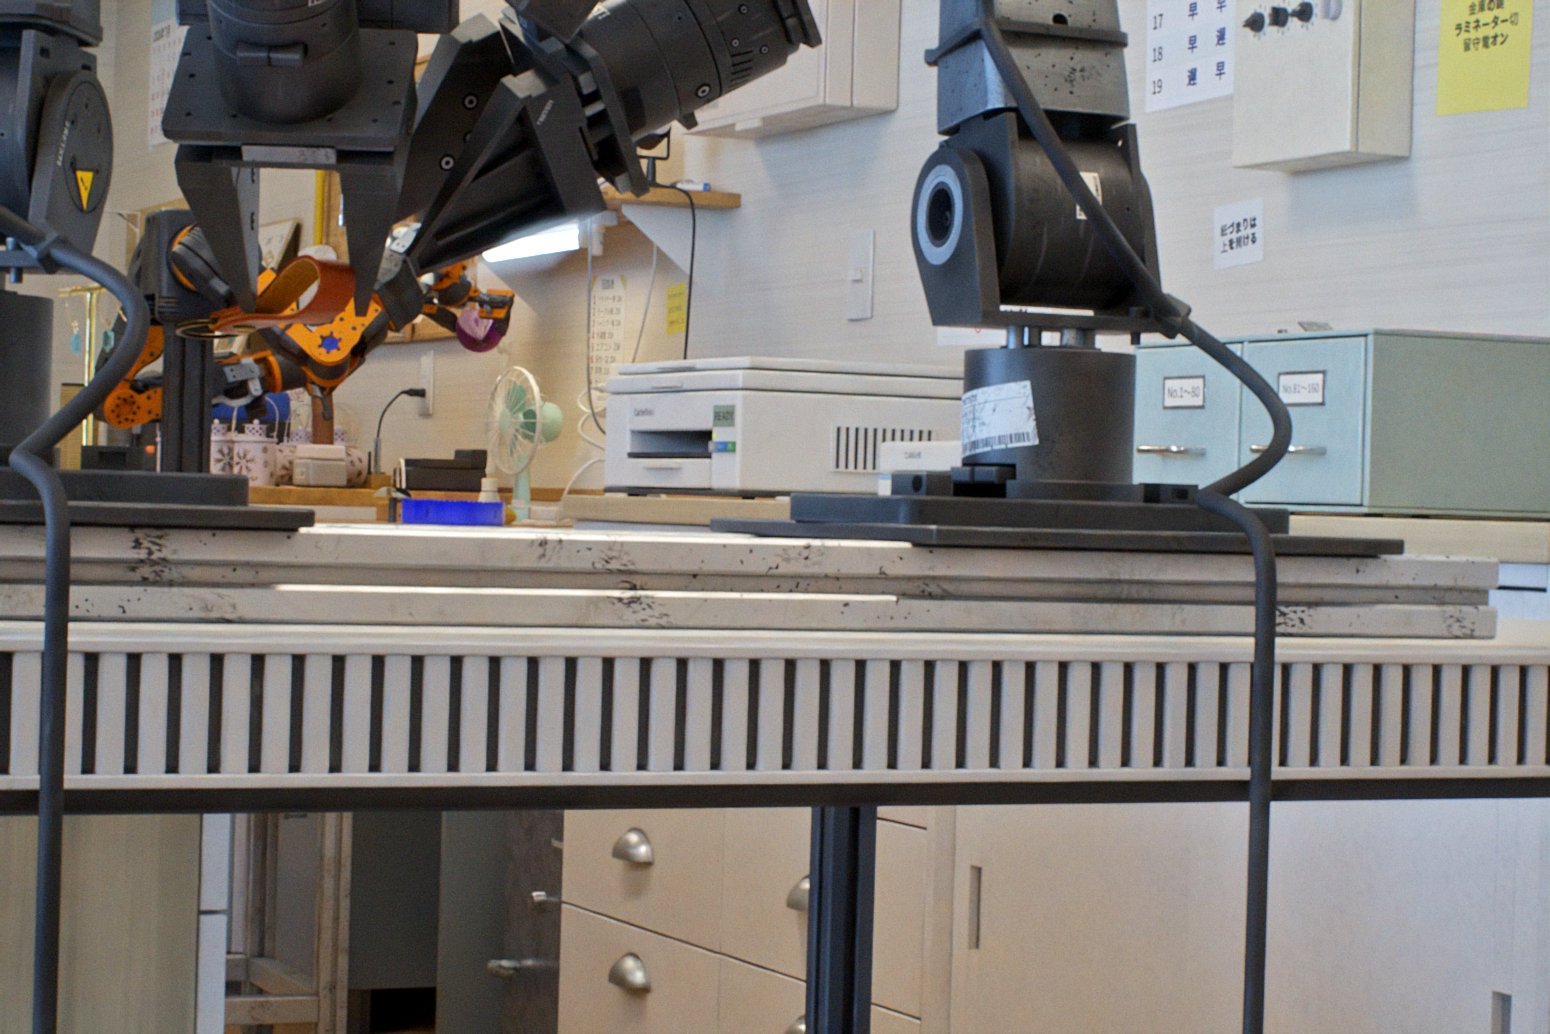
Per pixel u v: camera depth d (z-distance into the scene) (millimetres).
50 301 1086
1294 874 2800
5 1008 2009
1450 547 2582
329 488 5623
